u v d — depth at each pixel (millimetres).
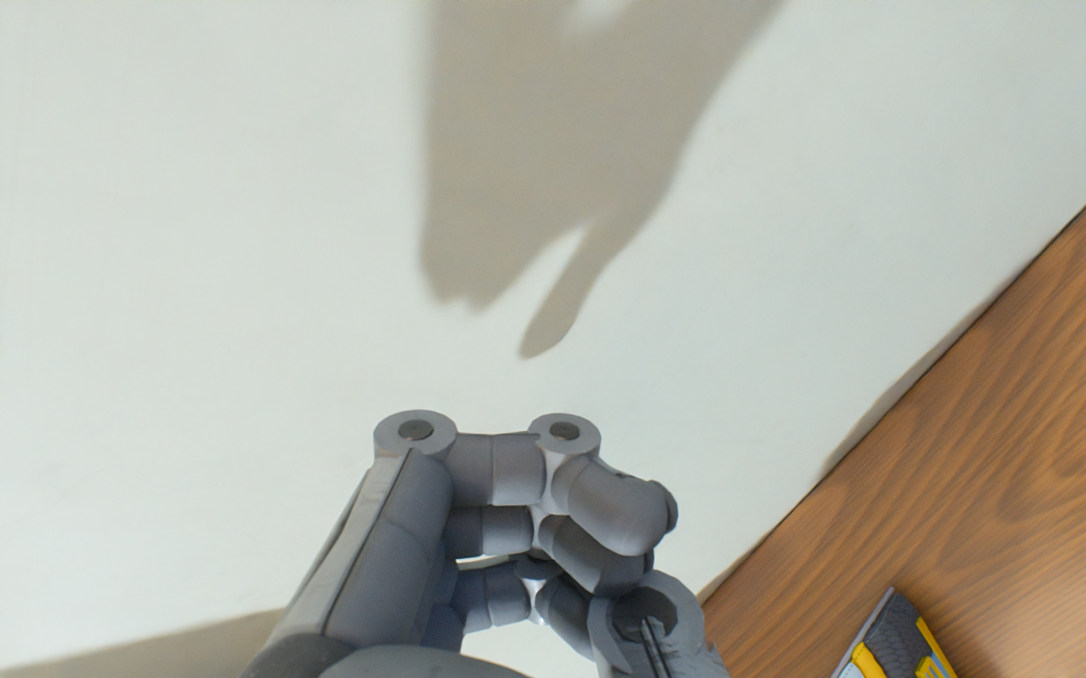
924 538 464
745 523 474
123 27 76
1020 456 427
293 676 61
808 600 521
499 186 126
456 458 104
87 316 97
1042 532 414
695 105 142
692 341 221
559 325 169
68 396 103
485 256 136
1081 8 222
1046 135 288
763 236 200
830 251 237
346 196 108
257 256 106
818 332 288
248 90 89
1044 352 424
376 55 95
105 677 158
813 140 180
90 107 80
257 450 136
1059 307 420
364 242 116
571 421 115
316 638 66
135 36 78
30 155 79
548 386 186
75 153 82
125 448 116
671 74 132
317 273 115
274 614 183
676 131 145
